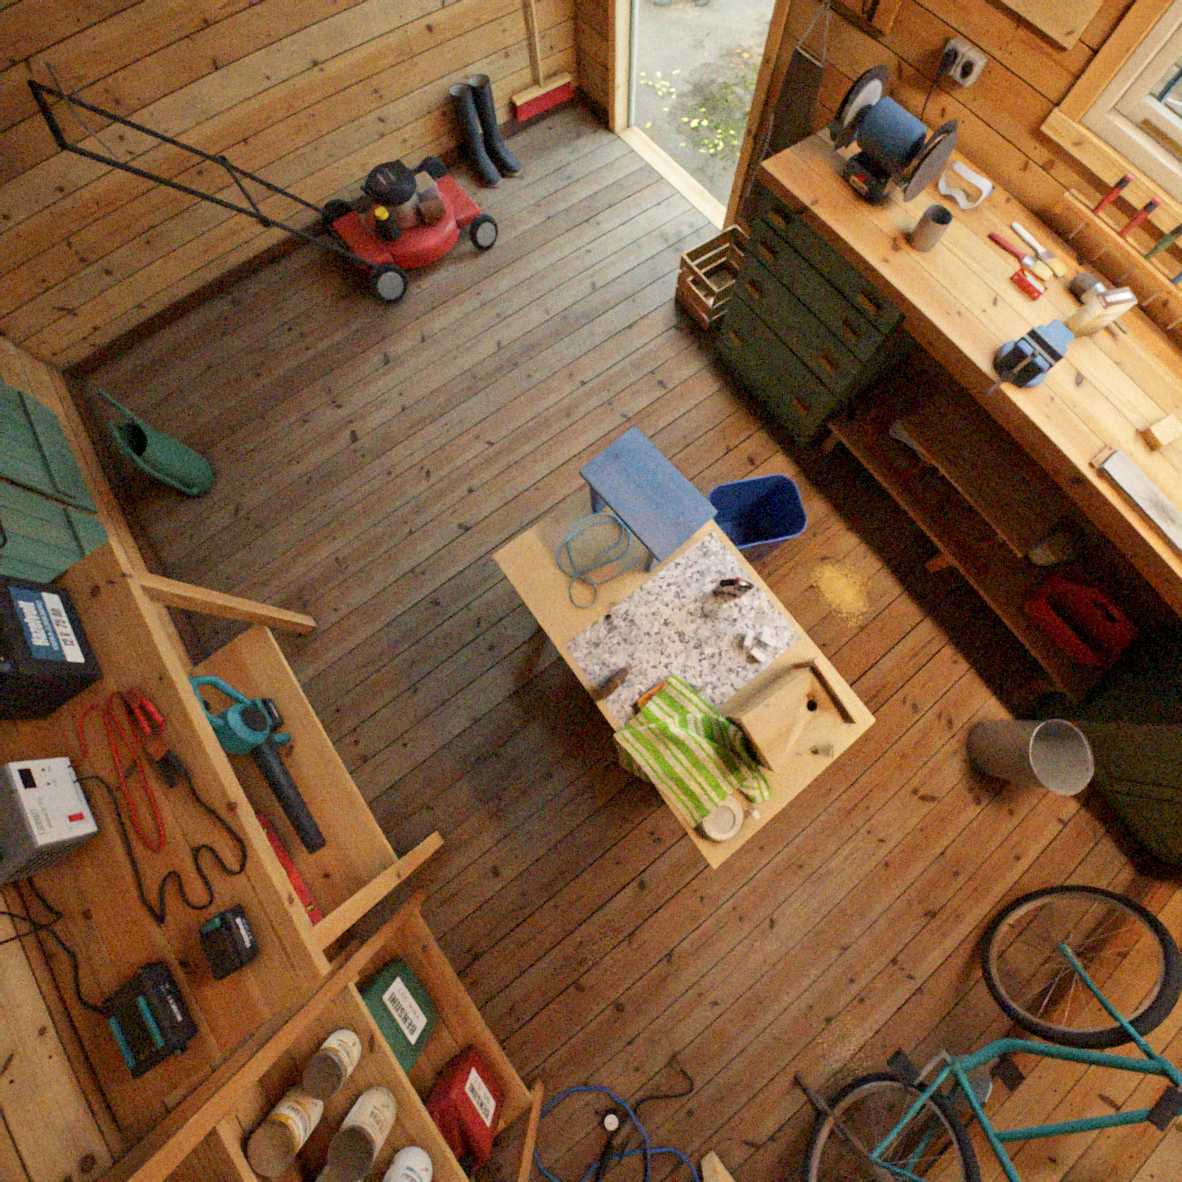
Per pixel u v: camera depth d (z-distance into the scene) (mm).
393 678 1842
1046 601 1737
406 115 2196
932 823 1723
